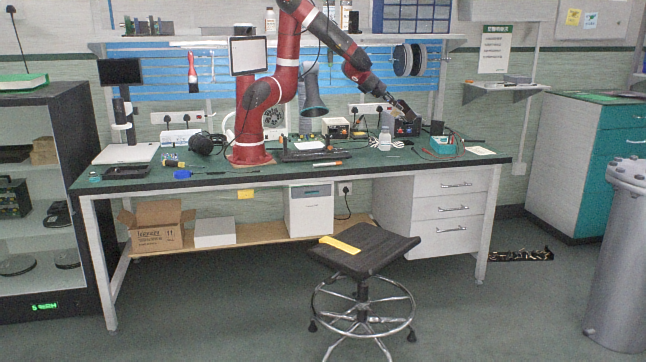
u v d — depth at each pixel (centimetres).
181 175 181.8
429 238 225.5
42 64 221.7
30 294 203.1
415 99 273.7
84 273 205.5
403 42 229.9
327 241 180.3
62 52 221.9
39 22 215.2
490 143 296.8
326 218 251.0
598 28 283.4
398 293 233.8
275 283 242.7
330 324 173.9
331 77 251.6
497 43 272.7
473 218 227.4
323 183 243.2
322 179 198.5
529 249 278.3
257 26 238.6
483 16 248.6
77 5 216.4
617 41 291.8
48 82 210.7
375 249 174.2
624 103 247.0
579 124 262.9
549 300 227.2
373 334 167.4
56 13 215.5
